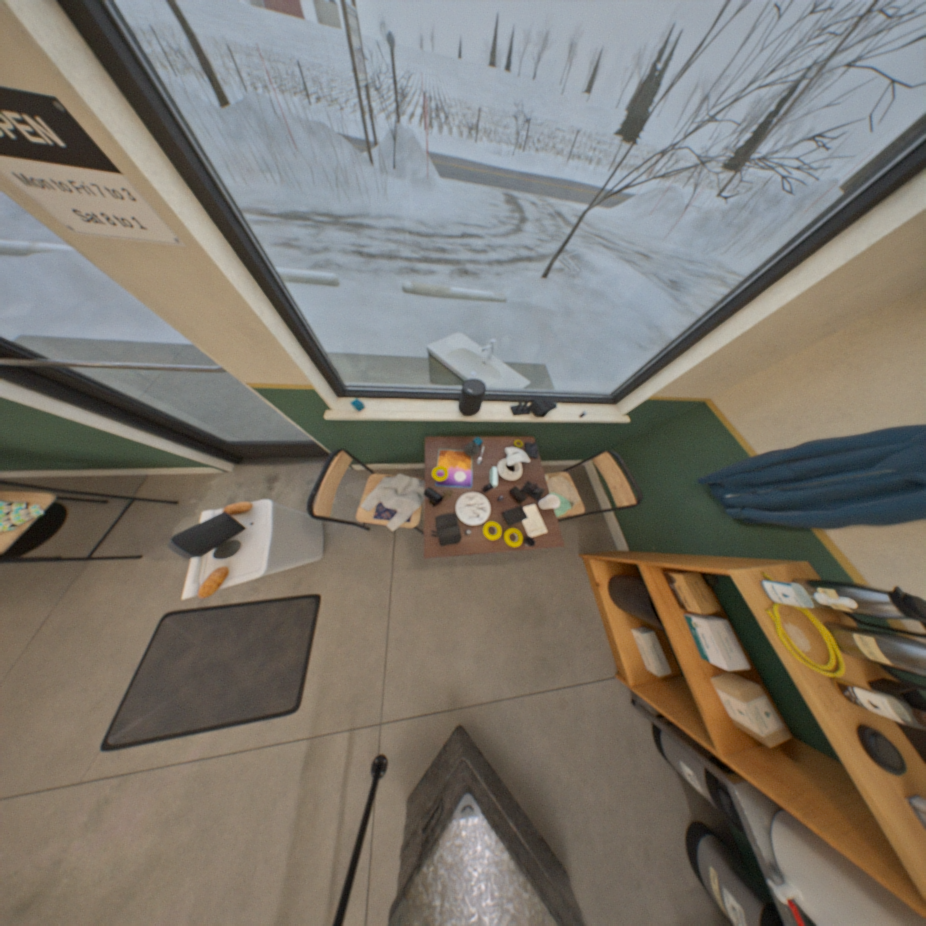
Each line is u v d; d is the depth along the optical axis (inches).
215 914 31.45
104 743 37.32
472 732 43.49
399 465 66.86
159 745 37.99
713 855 37.27
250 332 23.78
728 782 32.04
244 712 40.82
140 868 32.41
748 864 39.03
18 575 46.33
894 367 25.80
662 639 51.78
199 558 34.30
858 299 25.14
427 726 43.12
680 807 42.11
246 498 59.63
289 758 39.08
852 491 26.51
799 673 24.84
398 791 38.82
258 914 31.84
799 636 26.80
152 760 37.15
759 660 36.92
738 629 39.45
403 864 30.48
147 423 43.51
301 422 41.24
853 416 28.40
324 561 54.68
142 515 54.57
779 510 32.87
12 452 44.22
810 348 31.56
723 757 31.48
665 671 46.48
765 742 30.19
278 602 49.39
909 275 22.93
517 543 35.03
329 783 38.30
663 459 52.38
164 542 52.41
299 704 42.35
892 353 25.90
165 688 41.03
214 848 33.94
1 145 12.31
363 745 40.90
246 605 48.52
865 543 27.76
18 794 34.08
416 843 31.44
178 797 35.73
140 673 41.55
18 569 46.79
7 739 36.37
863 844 22.29
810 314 26.60
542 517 38.53
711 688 35.26
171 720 39.28
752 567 30.89
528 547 35.64
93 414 37.68
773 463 32.48
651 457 55.30
